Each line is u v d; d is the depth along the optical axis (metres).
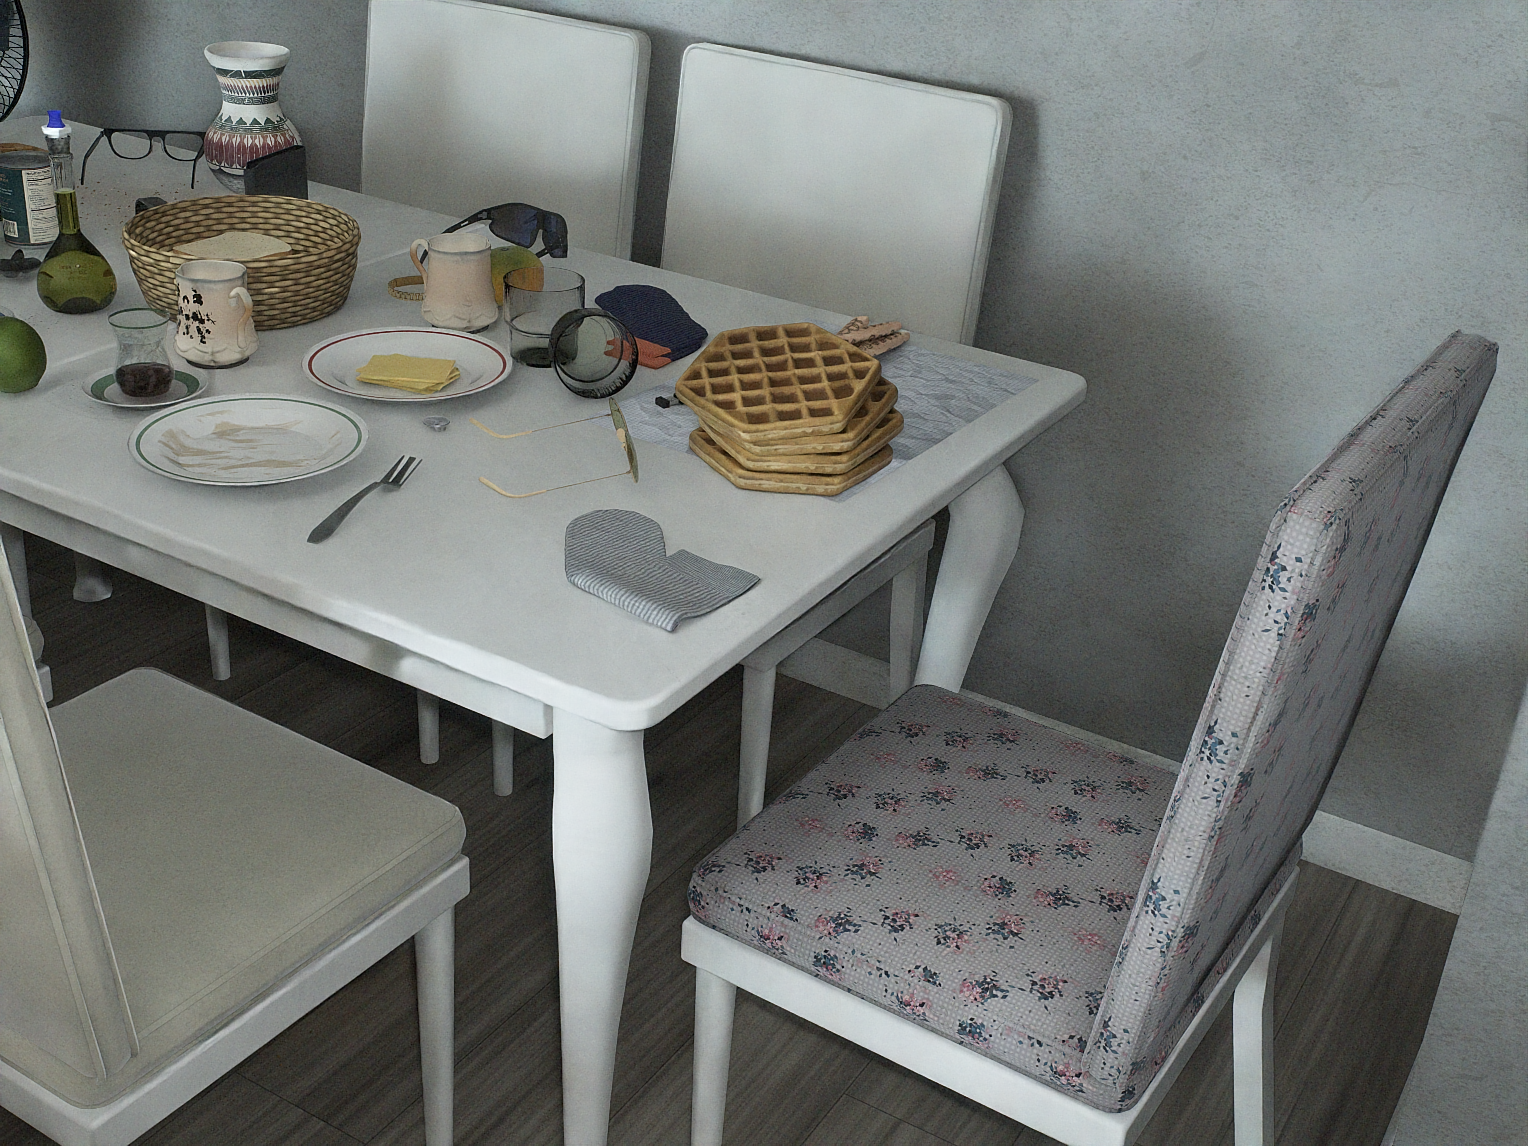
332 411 1.689
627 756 1.417
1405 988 2.256
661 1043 2.079
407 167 2.709
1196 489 2.395
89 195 2.338
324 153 2.988
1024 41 2.297
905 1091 2.035
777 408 1.625
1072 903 1.600
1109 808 1.741
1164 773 1.811
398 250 2.214
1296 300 2.235
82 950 1.290
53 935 1.272
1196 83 2.203
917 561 2.468
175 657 2.783
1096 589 2.527
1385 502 1.268
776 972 1.601
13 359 1.688
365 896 1.585
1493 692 2.283
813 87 2.346
